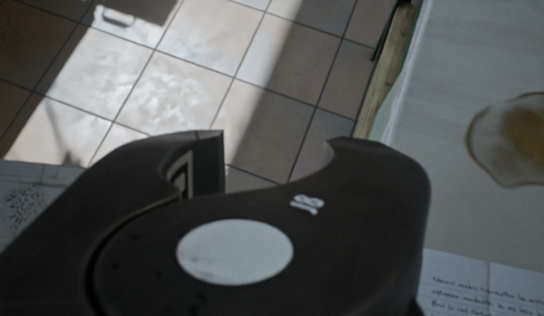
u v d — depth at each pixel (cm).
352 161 11.0
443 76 29.7
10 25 129.9
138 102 122.2
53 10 132.5
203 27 132.5
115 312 5.6
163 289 6.0
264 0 137.3
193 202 8.5
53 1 133.7
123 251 6.9
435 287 24.5
